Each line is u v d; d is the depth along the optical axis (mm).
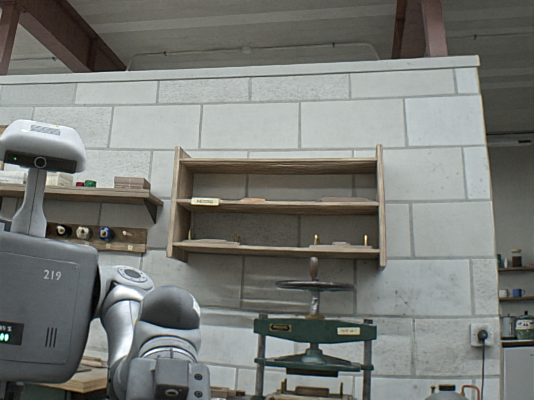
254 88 2648
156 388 496
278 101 2583
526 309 4809
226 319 2236
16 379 968
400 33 3671
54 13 3948
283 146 2482
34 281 1042
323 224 2280
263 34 4148
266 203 2158
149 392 509
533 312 4771
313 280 1727
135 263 2464
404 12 3633
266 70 2653
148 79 2841
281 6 3757
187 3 3853
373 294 2094
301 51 4342
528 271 4961
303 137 2469
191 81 2771
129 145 2730
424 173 2229
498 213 5306
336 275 2174
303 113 2517
